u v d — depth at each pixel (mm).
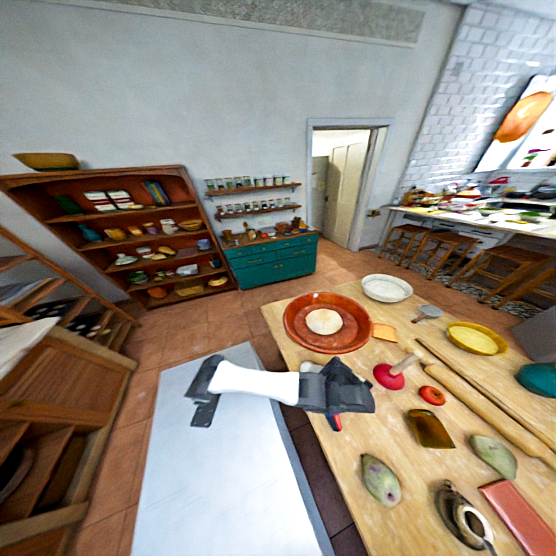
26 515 669
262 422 577
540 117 2293
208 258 2179
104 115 1187
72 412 921
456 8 1432
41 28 929
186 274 1990
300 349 736
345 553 699
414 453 454
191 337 1690
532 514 359
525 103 1441
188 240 1944
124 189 1473
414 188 2486
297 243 1998
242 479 472
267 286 2351
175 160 1463
